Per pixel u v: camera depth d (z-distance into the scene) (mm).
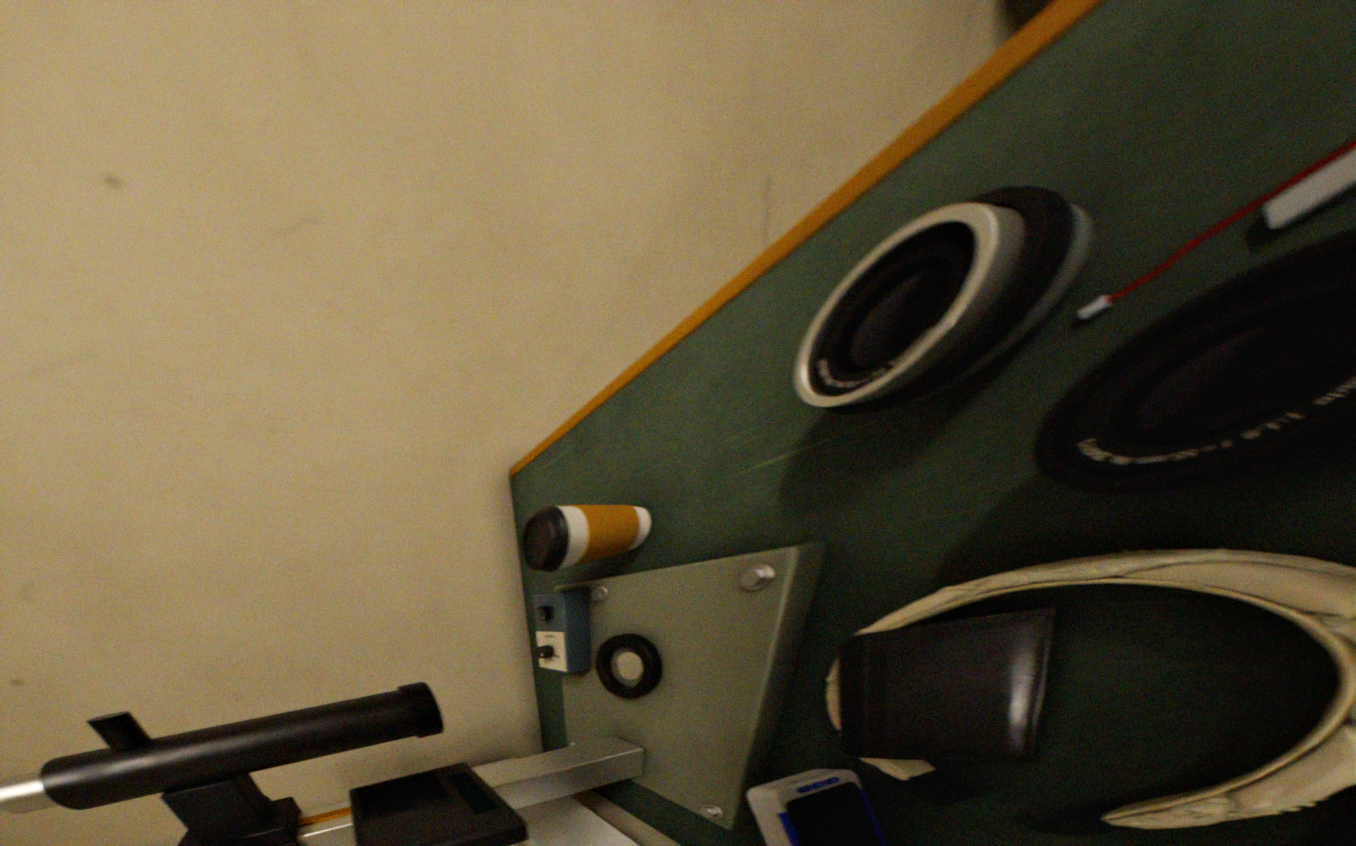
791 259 205
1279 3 104
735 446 262
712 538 300
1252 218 115
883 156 168
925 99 452
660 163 418
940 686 201
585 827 488
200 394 407
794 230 200
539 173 397
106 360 378
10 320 352
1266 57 108
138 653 504
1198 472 111
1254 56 109
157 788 304
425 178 378
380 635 577
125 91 313
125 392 392
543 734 738
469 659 635
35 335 359
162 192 341
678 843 483
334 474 470
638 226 437
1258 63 109
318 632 551
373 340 423
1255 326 102
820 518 235
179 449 422
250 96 330
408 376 445
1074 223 129
